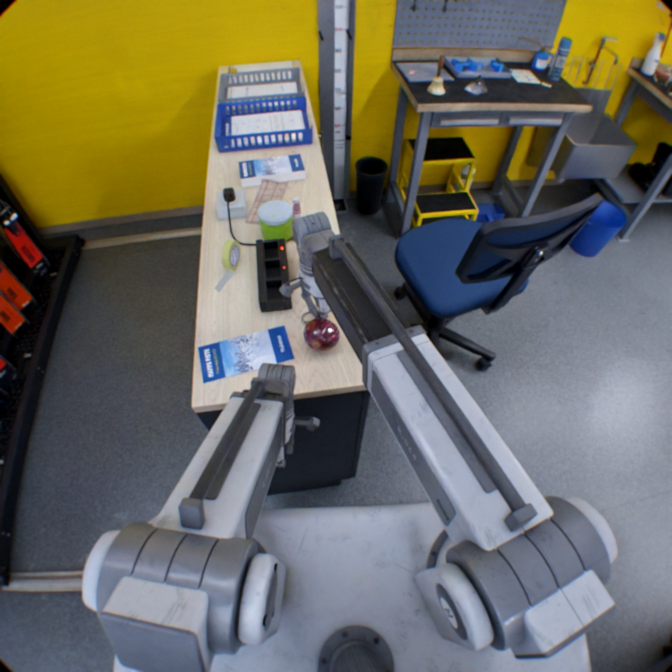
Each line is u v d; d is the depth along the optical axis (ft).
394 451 5.537
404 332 1.600
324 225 2.385
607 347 6.532
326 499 5.173
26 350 5.992
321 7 5.521
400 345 1.679
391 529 1.690
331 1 5.468
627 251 7.871
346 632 1.451
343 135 7.360
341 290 1.952
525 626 1.030
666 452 5.490
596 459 5.460
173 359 6.320
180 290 7.118
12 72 5.313
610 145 6.701
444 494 1.324
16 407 5.495
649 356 6.437
